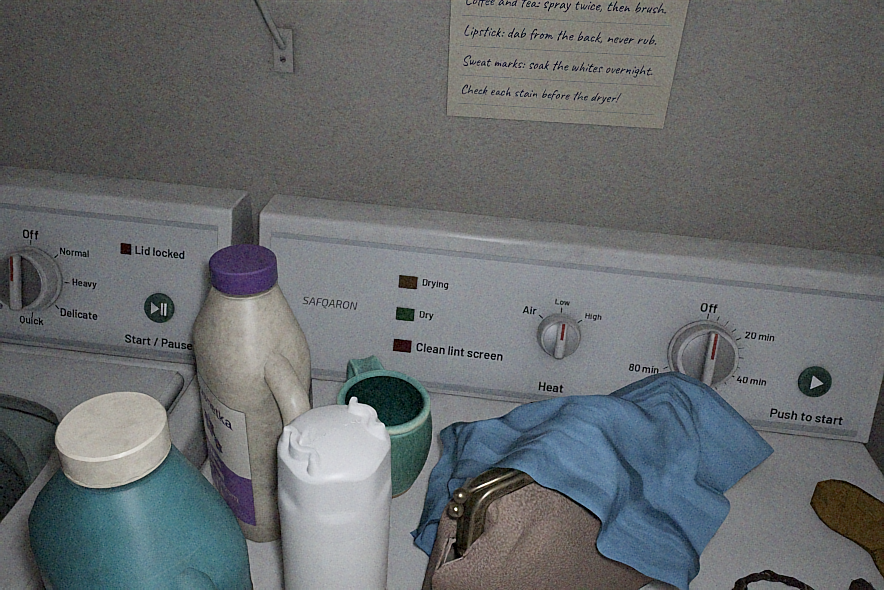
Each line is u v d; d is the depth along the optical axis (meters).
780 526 0.635
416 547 0.588
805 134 0.804
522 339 0.746
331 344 0.762
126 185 0.776
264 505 0.555
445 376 0.759
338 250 0.742
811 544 0.620
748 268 0.714
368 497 0.384
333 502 0.377
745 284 0.719
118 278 0.765
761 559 0.602
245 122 0.864
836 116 0.790
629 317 0.733
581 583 0.481
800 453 0.723
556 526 0.450
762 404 0.740
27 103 0.880
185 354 0.776
